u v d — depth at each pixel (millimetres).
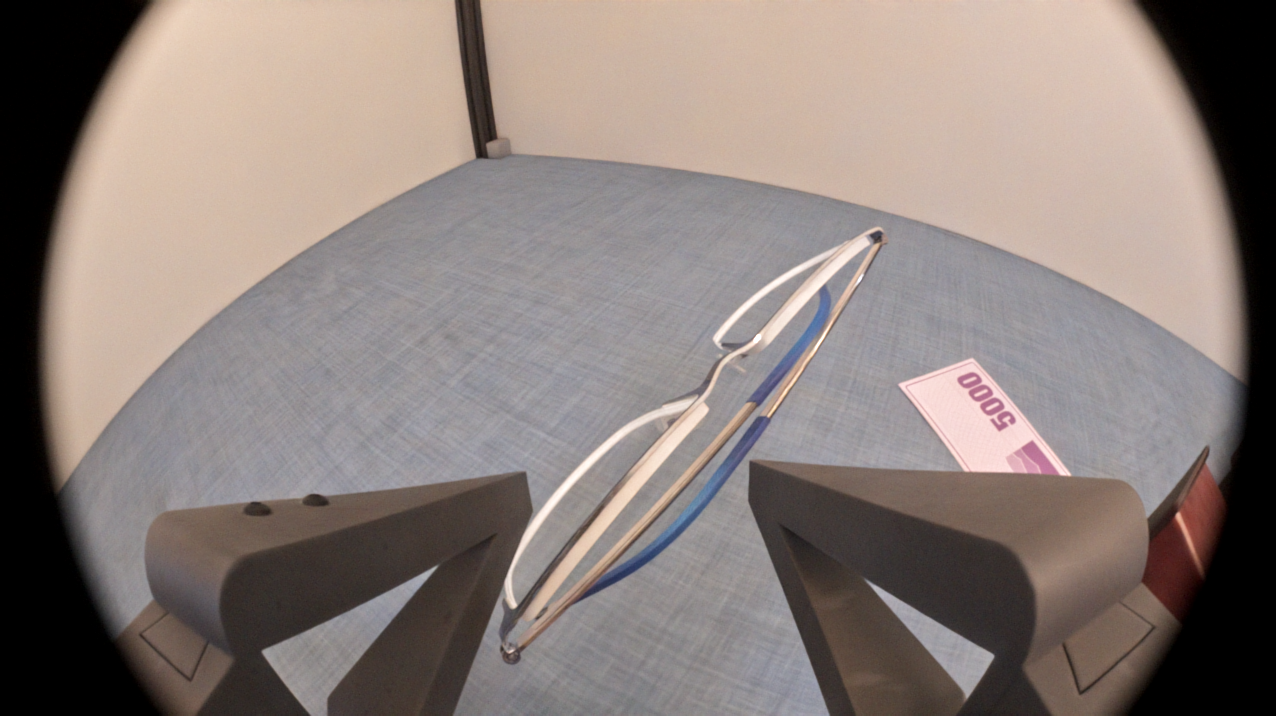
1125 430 203
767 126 492
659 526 209
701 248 410
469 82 631
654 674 154
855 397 263
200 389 296
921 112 386
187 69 240
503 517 84
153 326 314
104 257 219
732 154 536
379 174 571
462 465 240
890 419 247
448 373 299
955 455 220
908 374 274
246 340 351
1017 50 276
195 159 311
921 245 412
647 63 514
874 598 61
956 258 393
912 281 360
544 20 536
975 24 289
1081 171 300
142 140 224
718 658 158
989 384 258
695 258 397
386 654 54
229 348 344
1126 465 182
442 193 590
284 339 346
